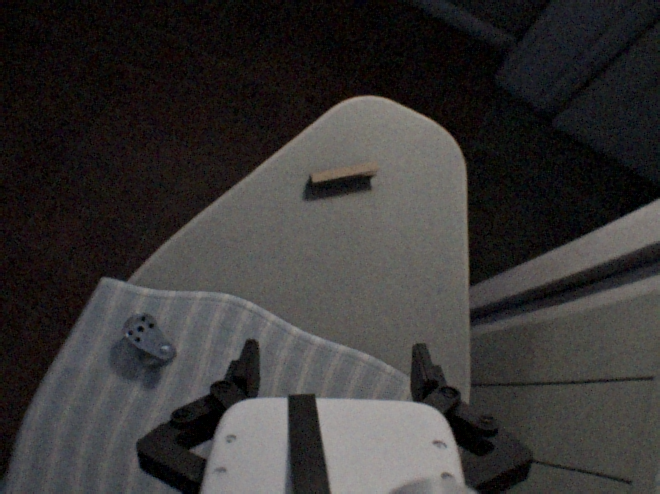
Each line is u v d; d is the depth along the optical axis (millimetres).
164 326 440
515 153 1633
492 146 1625
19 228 1282
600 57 1401
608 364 484
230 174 1435
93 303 440
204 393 430
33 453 388
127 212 1349
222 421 200
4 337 1195
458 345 484
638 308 478
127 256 1315
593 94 1477
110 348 426
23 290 1238
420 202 524
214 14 1594
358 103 546
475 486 185
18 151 1346
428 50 1697
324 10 1671
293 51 1603
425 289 495
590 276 592
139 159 1400
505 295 777
